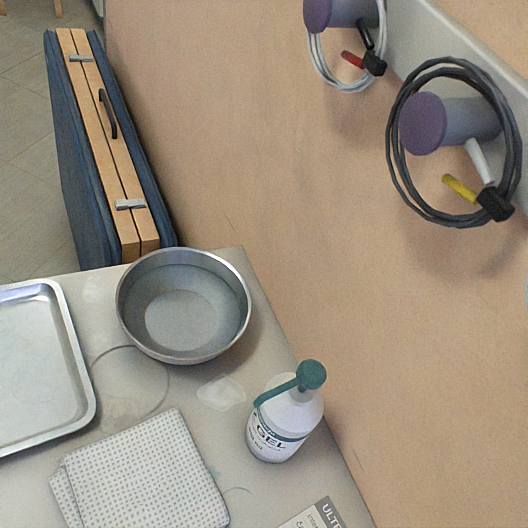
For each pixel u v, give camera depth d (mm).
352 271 566
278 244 730
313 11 409
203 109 920
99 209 1058
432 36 383
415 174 448
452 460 469
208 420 651
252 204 791
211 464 617
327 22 402
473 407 433
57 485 557
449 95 378
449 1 382
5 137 2115
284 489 617
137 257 1084
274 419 550
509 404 397
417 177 446
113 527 541
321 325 654
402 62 416
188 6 898
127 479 574
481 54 347
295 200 660
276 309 777
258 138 729
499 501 424
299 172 637
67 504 547
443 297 443
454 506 478
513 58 342
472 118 325
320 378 509
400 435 537
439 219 373
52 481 558
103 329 700
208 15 821
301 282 685
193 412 653
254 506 597
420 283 467
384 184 489
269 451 602
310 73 574
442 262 436
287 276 721
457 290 426
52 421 604
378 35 437
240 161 805
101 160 1175
